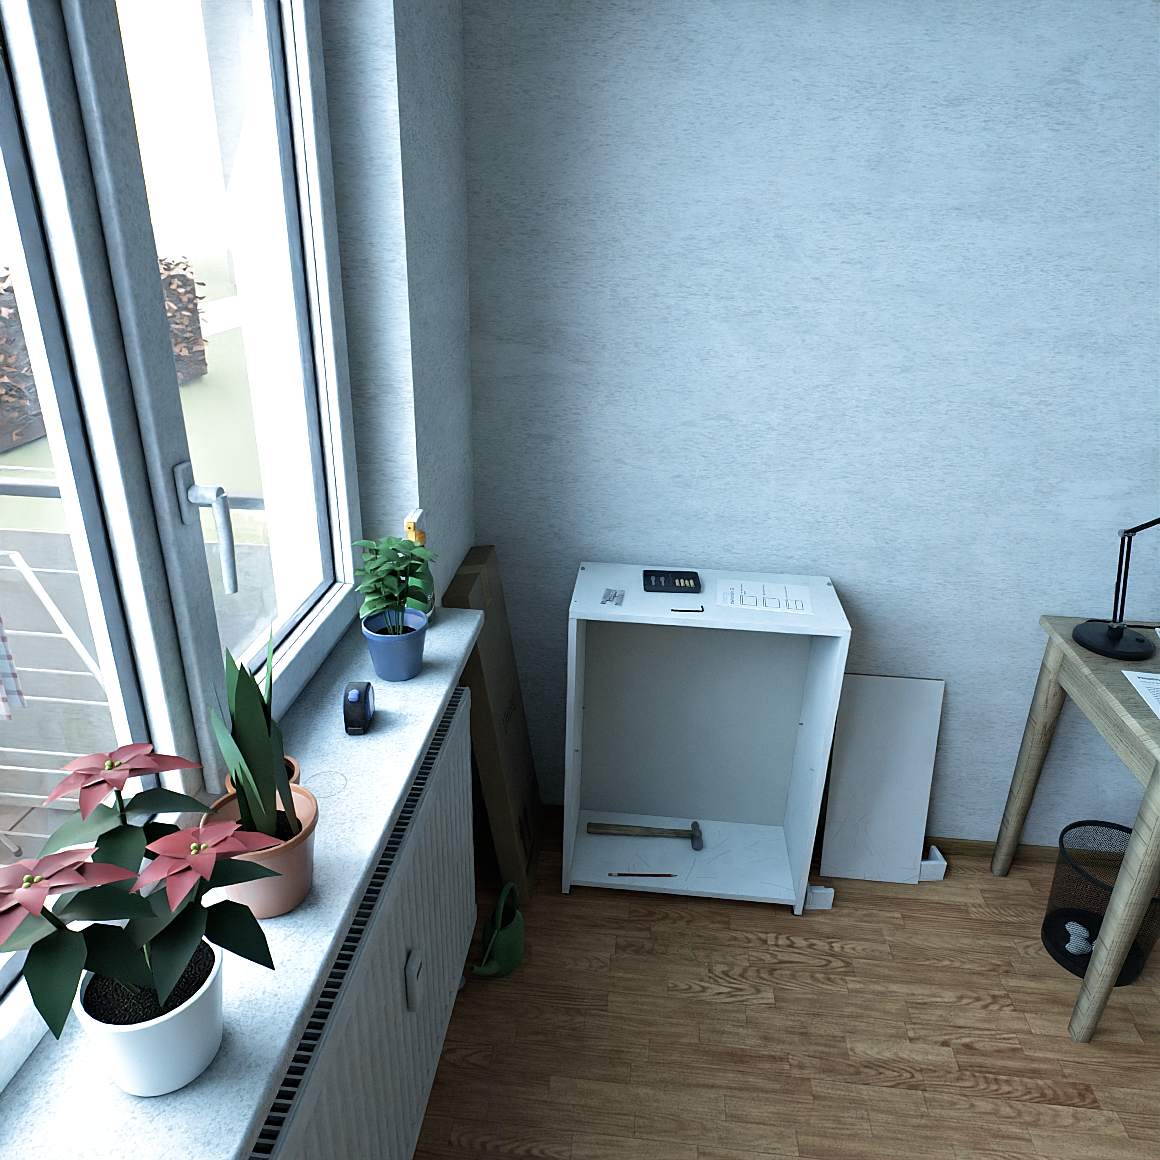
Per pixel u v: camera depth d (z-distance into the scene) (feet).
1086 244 5.745
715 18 5.432
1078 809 7.527
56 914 2.277
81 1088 2.574
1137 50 5.289
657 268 6.063
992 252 5.818
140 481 3.044
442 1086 5.649
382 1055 4.022
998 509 6.524
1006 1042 6.060
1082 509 6.463
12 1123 2.473
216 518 3.191
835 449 6.459
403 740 4.250
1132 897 5.501
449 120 5.404
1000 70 5.398
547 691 7.560
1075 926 6.907
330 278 4.472
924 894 7.344
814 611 6.183
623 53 5.557
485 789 6.626
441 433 5.708
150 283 2.907
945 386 6.199
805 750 6.973
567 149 5.813
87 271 2.694
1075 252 5.770
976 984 6.506
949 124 5.542
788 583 6.626
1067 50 5.323
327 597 4.961
